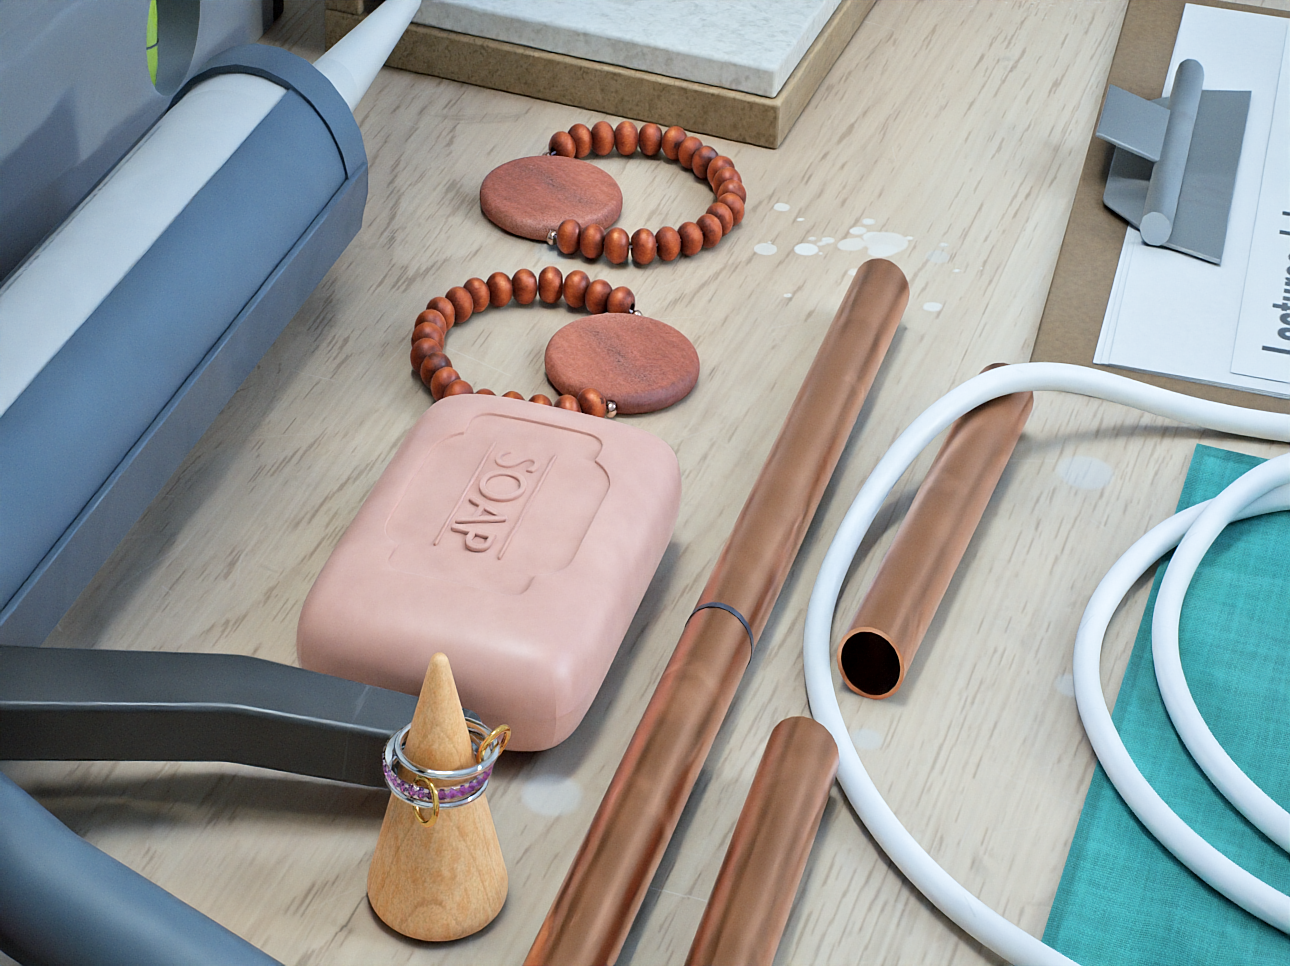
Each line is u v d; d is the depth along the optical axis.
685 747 0.592
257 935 0.563
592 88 0.847
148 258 0.662
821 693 0.620
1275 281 0.775
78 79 0.769
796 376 0.736
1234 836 0.595
